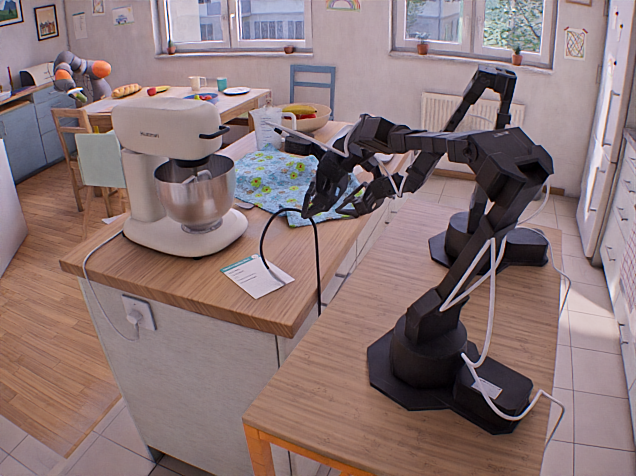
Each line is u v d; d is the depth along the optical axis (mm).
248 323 940
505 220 542
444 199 3475
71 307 2384
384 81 3664
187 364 1137
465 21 3209
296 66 3815
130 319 1080
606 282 2493
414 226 1246
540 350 820
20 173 3960
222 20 3910
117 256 1122
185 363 1138
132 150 1103
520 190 491
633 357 1662
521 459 619
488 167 492
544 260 1072
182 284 1018
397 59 3534
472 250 594
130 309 1102
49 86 4063
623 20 2082
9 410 1721
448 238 1097
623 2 2070
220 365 1084
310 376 792
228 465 1346
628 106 2161
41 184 3979
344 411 723
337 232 1208
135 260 1105
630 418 1633
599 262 2618
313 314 1110
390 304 961
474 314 923
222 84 3474
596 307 2299
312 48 3837
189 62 4211
